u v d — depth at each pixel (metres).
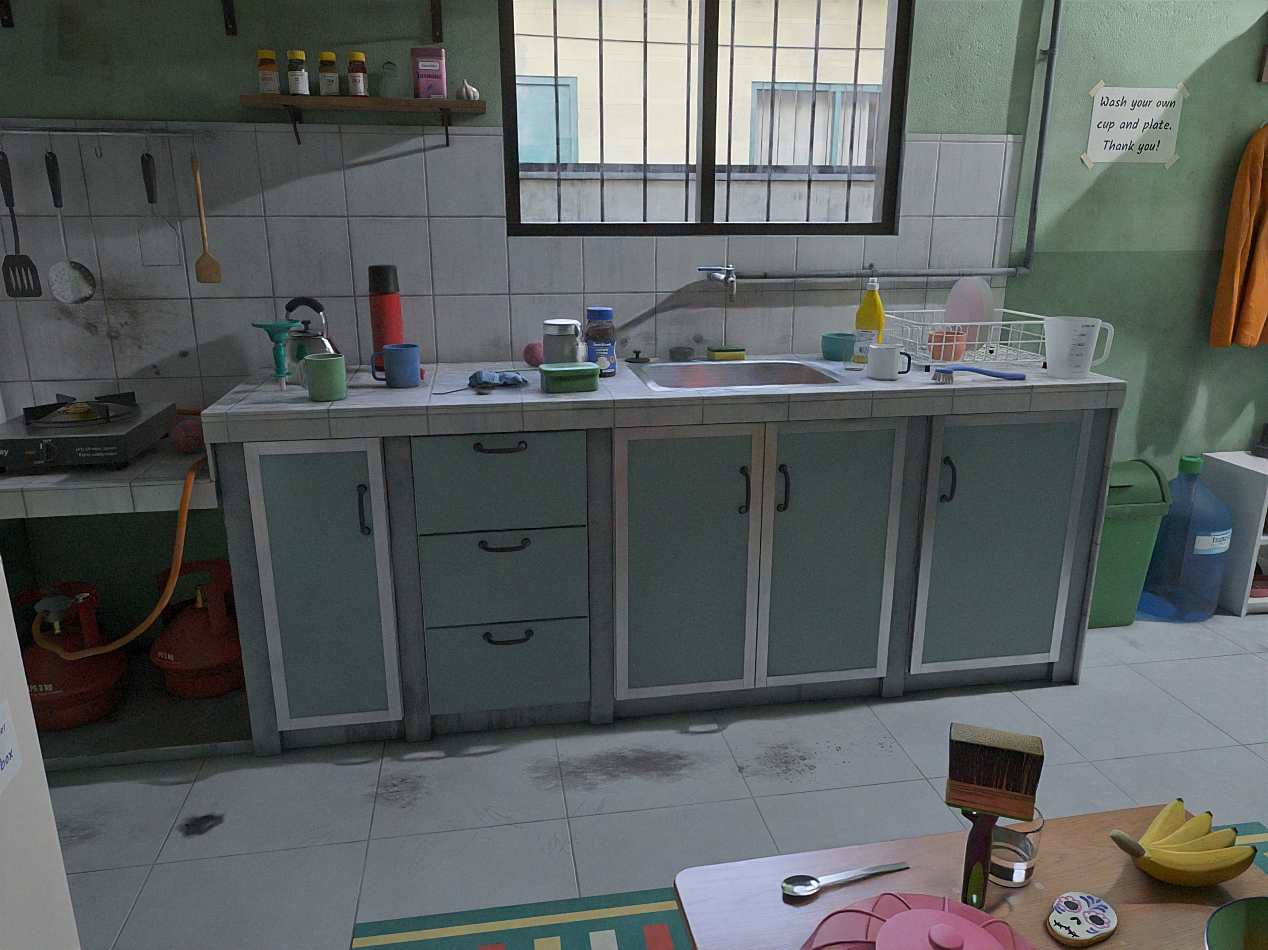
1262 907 1.084
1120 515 2.603
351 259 2.329
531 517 2.025
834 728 2.205
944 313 2.648
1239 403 2.914
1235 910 1.077
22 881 1.178
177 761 2.073
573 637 2.123
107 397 2.095
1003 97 2.513
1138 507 2.607
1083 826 1.329
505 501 2.004
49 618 2.140
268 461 1.893
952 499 2.153
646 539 2.087
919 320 2.641
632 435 2.011
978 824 1.126
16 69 2.101
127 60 2.133
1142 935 1.130
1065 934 1.118
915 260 2.589
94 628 2.156
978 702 2.323
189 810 1.904
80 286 2.178
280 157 2.237
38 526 2.385
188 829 1.844
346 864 1.746
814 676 2.264
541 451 1.987
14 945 1.152
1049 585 2.312
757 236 2.496
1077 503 2.257
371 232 2.320
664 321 2.513
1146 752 2.111
